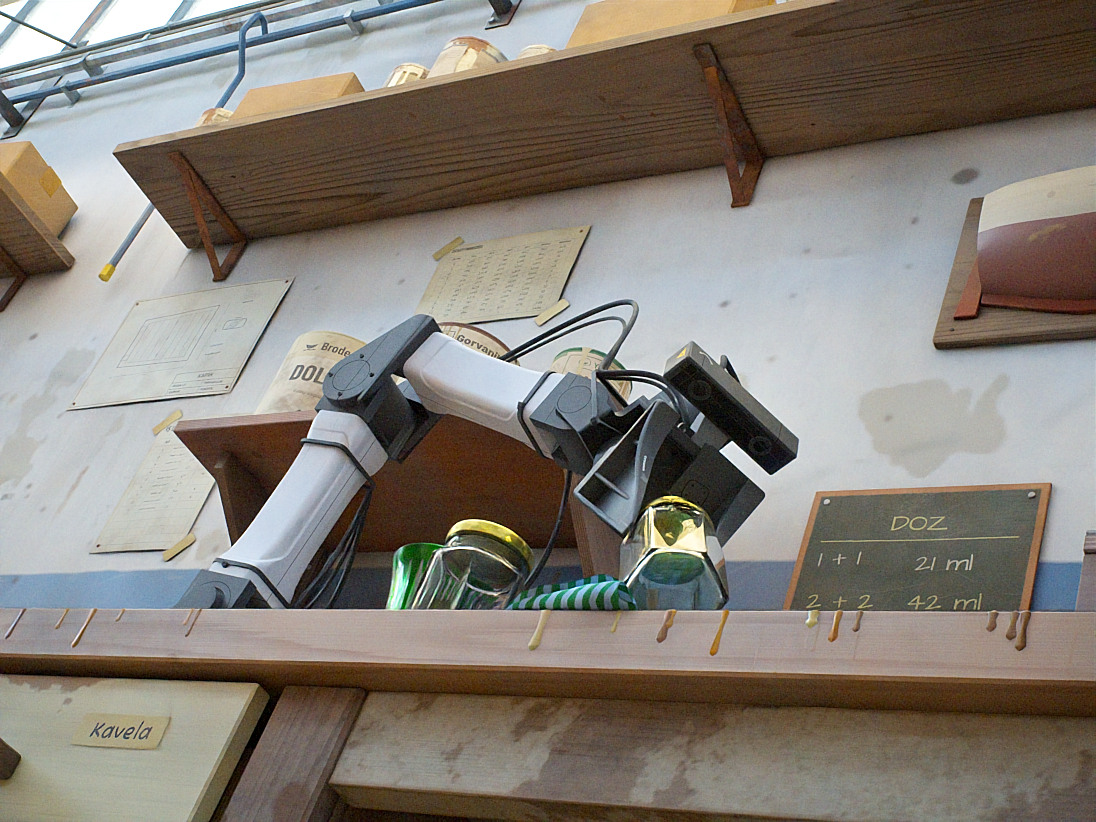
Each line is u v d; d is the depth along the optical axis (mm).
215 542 2642
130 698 1159
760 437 1300
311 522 1493
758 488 1291
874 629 890
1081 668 817
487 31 3441
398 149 2940
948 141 2498
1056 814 802
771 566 2075
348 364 1572
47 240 3512
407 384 1616
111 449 2981
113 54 4166
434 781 998
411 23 3634
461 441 2147
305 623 1107
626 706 971
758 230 2560
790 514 2121
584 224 2788
